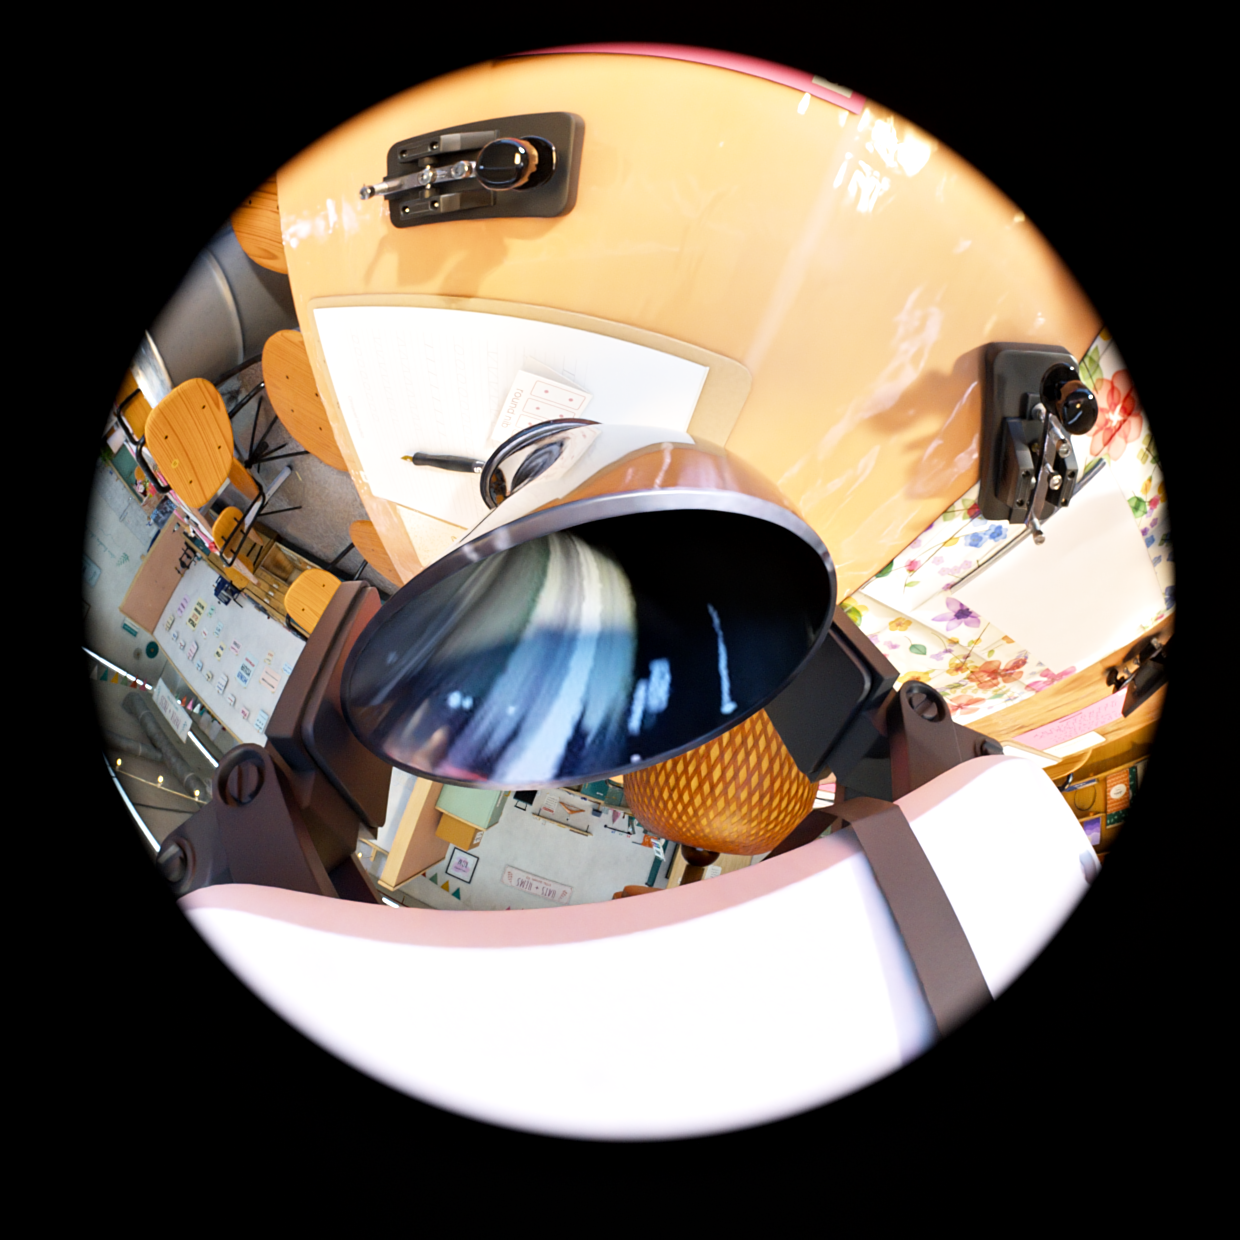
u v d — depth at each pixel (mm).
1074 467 95
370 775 53
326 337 203
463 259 154
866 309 126
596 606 104
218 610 3009
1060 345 76
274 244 284
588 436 91
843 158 68
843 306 130
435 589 60
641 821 362
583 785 5406
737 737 331
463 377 223
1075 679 242
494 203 115
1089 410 61
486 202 113
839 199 86
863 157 64
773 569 83
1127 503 94
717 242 125
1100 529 121
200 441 470
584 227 132
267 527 3123
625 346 182
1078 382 61
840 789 65
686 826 315
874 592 276
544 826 5422
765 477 60
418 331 195
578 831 5271
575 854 5289
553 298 170
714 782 313
